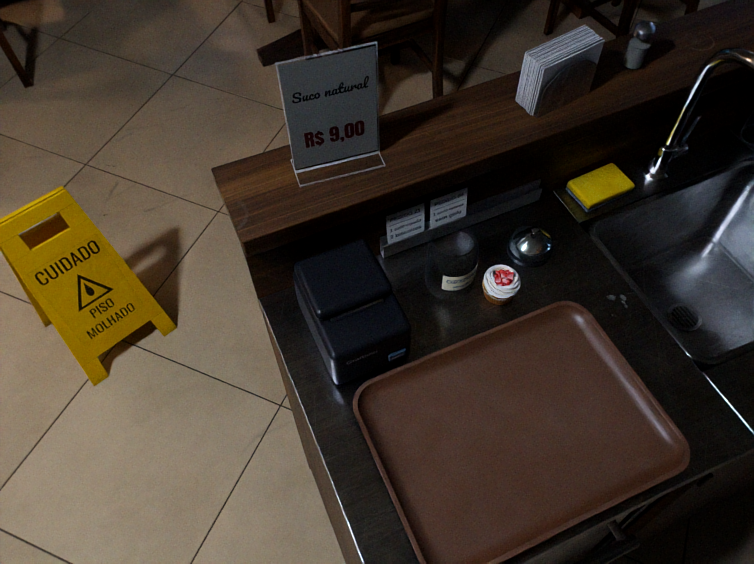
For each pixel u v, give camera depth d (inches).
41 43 118.80
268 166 42.99
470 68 115.10
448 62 116.08
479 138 44.38
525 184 48.63
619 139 49.63
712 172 51.97
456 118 45.53
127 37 120.03
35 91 111.56
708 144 53.55
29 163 102.16
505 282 43.83
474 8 124.99
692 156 52.81
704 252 58.64
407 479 37.95
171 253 92.27
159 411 78.78
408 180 42.23
